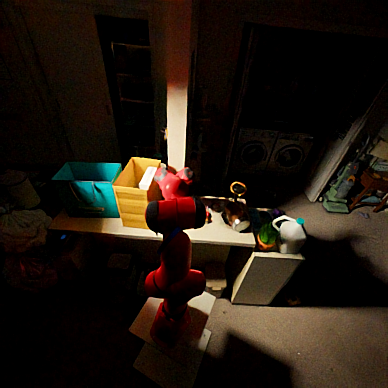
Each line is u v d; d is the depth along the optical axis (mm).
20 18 1986
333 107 2985
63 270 1680
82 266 1729
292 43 2864
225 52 2100
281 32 2788
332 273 2136
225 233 1266
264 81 3060
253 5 1861
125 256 1704
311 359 1540
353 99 2346
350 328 1734
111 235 1202
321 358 1550
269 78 3159
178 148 1252
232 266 1839
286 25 1935
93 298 1737
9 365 1365
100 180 1314
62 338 1504
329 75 3113
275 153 3209
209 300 1091
